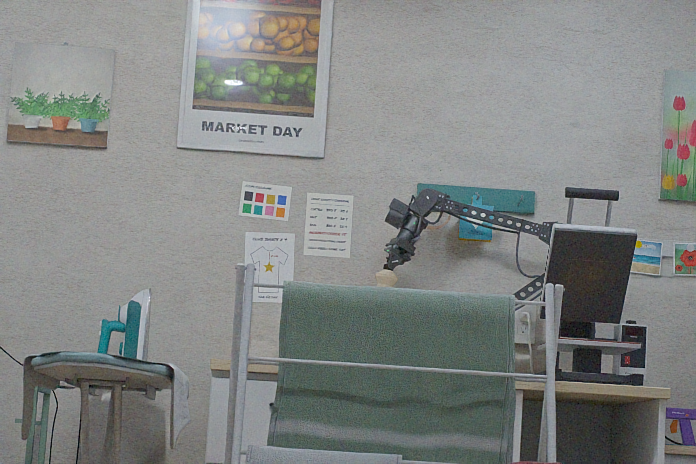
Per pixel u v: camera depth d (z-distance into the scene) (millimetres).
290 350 3057
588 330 4774
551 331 3070
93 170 4974
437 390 3068
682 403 4968
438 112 5051
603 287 4650
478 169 5033
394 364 3069
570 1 5118
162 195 4974
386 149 5027
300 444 3033
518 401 4318
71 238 4943
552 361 3044
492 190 5008
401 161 5025
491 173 5033
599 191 4650
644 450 4471
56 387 4537
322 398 3047
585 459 4897
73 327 4908
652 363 4980
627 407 4719
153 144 4994
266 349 4928
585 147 5059
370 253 4982
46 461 4852
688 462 4586
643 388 4308
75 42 5024
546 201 5030
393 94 5051
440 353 3077
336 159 5015
